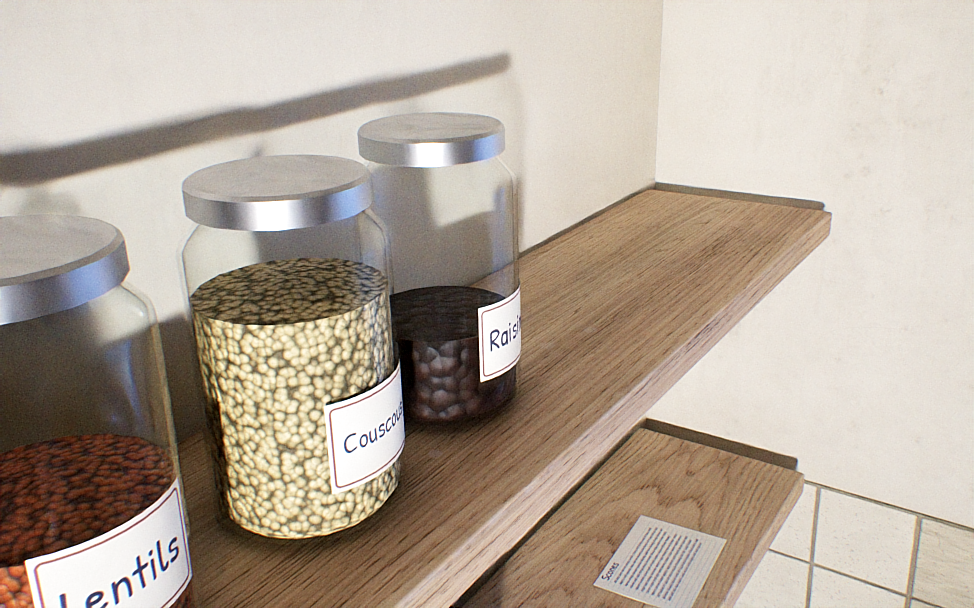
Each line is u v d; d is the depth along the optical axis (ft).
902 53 2.963
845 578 3.615
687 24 3.299
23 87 1.453
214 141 1.765
